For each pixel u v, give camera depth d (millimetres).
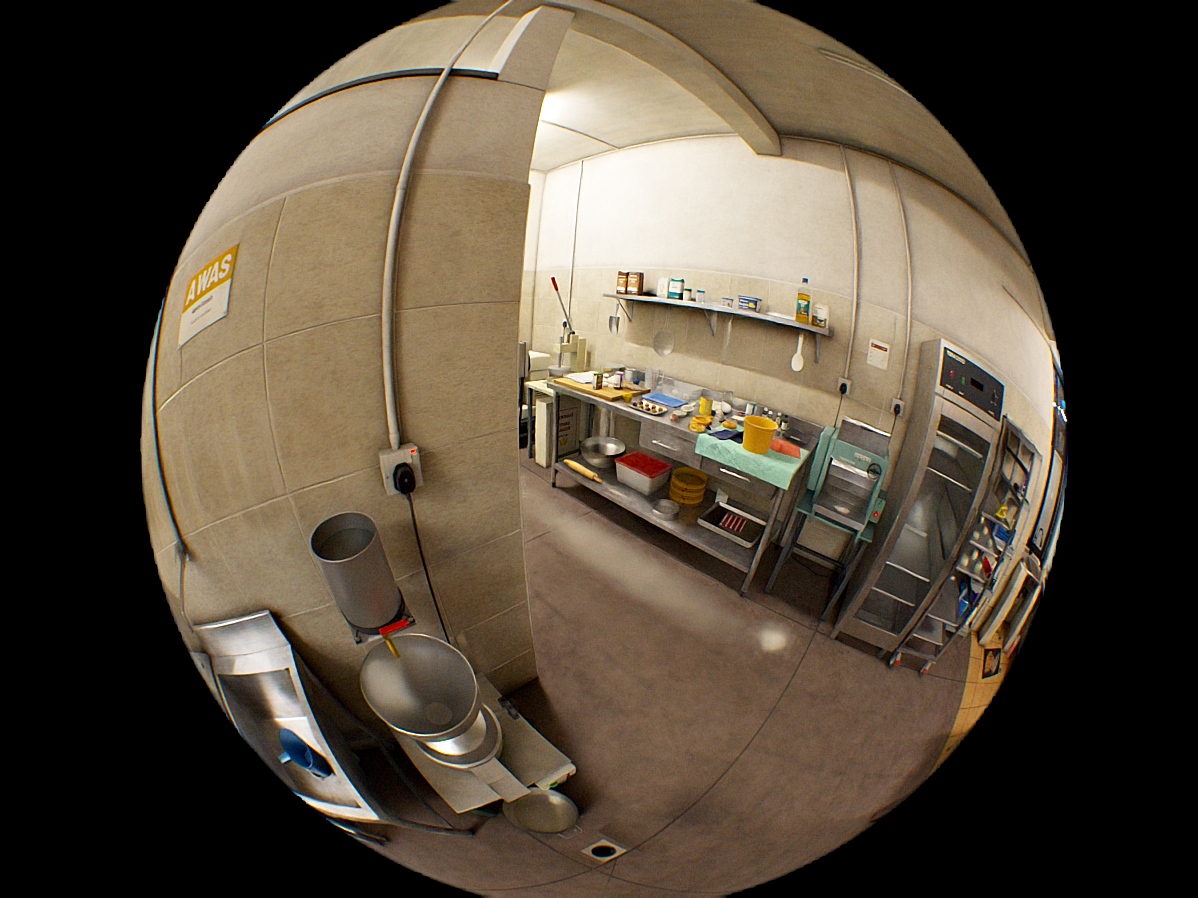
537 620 1641
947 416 844
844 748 698
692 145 1882
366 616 448
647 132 1889
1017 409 615
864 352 1603
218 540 281
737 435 1838
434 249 555
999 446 591
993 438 615
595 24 360
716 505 2322
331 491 544
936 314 1122
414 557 741
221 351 248
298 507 483
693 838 460
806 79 488
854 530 1422
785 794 576
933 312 1136
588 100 1390
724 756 899
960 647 795
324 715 374
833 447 1515
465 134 459
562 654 1456
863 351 1606
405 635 563
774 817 449
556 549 2192
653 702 1220
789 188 1559
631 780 826
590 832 541
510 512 934
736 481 1707
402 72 191
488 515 880
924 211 841
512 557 990
